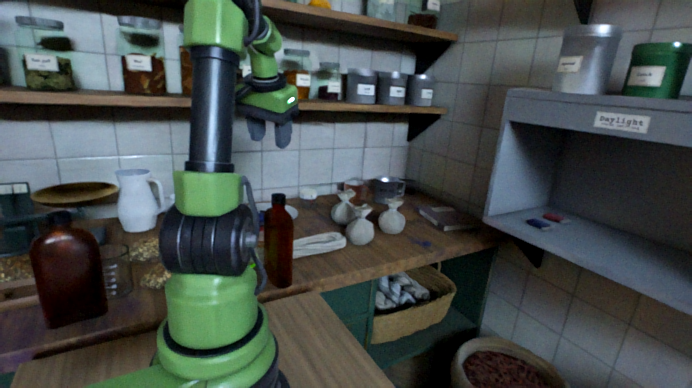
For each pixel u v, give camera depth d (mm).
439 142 1478
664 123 595
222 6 319
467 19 1293
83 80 977
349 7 1308
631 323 923
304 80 1127
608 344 976
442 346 1495
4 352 558
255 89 561
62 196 898
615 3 889
